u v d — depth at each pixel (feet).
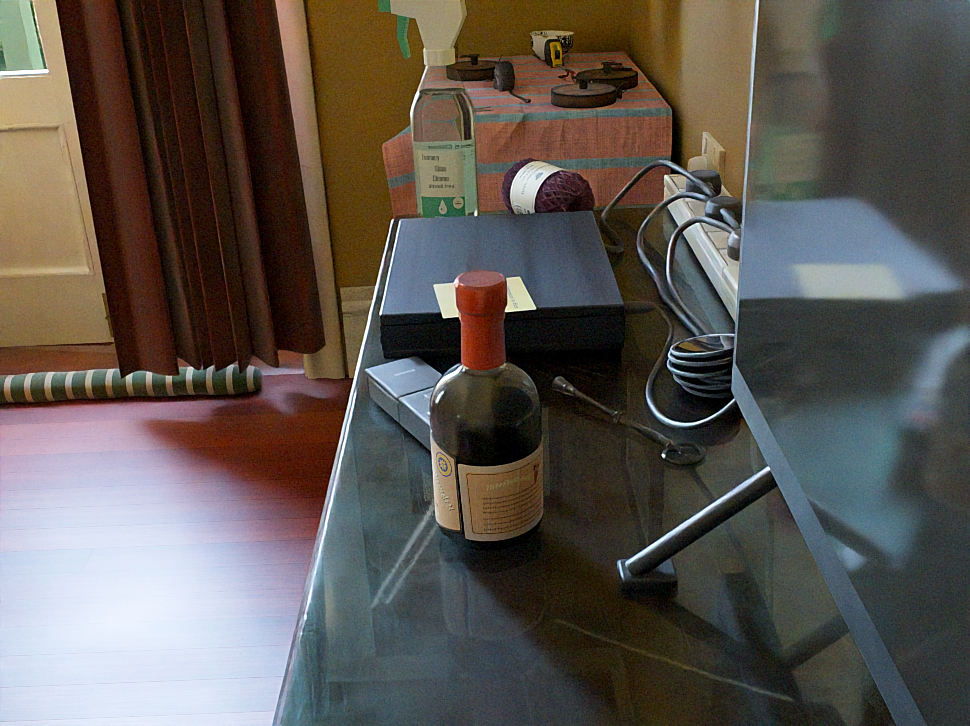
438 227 3.462
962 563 1.084
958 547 1.092
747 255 1.936
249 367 8.523
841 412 1.445
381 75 7.768
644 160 5.828
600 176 5.851
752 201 1.883
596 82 6.242
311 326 8.331
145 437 7.958
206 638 5.808
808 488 1.615
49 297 9.333
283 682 1.781
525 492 2.012
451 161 3.747
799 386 1.640
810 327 1.570
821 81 1.470
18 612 6.090
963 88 1.036
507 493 1.989
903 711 1.271
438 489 2.046
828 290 1.478
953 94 1.059
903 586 1.247
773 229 1.751
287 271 8.146
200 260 7.810
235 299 7.968
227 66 7.270
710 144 4.956
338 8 7.566
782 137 1.675
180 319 8.197
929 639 1.177
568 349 2.842
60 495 7.248
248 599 6.107
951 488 1.103
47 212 9.020
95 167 7.579
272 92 7.494
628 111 5.741
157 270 7.794
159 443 7.863
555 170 3.819
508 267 3.085
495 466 1.958
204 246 7.815
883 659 1.331
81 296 9.331
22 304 9.359
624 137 5.775
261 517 6.888
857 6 1.317
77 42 7.251
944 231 1.093
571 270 3.039
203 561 6.469
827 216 1.469
